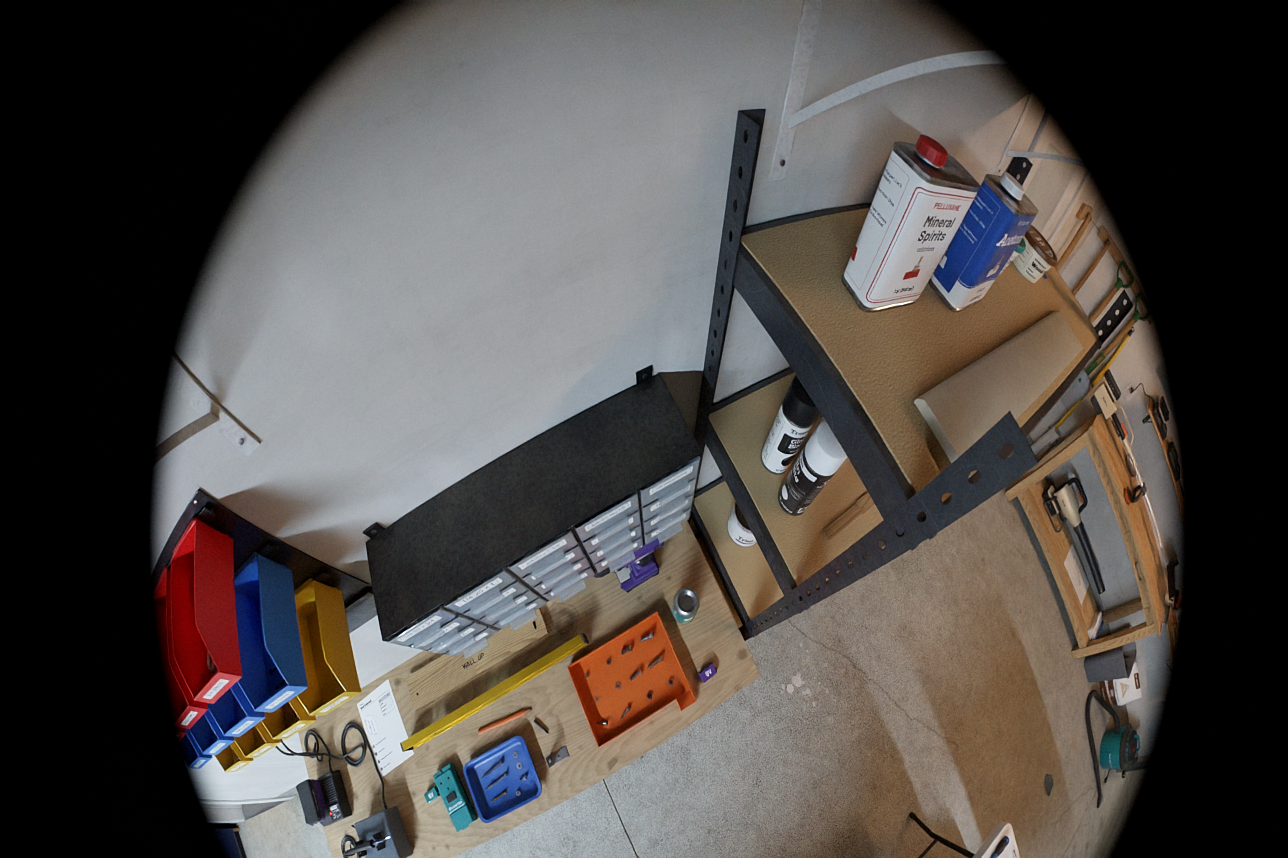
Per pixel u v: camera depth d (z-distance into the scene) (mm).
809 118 312
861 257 375
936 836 1402
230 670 255
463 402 447
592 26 193
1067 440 1809
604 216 354
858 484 743
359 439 384
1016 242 329
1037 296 474
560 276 386
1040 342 412
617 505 603
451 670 954
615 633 1019
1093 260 1141
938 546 2102
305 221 182
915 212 287
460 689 959
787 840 1643
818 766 1748
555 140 265
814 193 447
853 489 739
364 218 220
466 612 580
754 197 417
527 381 483
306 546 439
